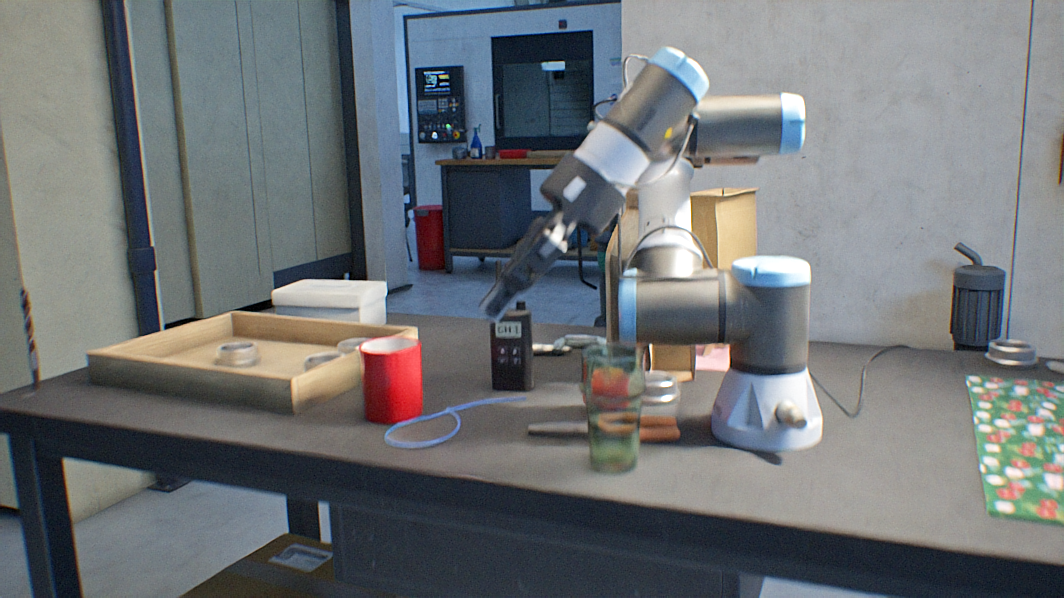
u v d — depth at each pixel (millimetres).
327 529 2647
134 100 2768
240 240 5396
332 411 1174
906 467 938
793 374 1003
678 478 927
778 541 825
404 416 1117
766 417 995
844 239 2847
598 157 826
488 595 1112
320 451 1031
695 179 2996
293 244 5869
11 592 2326
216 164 5174
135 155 2782
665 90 824
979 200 2674
